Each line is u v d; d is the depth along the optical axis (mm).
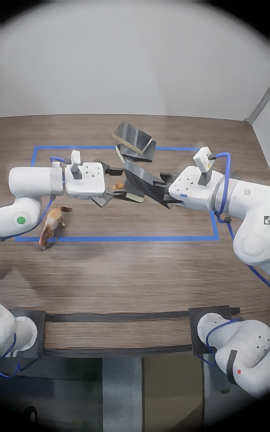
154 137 1148
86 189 516
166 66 934
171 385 1353
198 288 833
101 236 906
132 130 989
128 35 796
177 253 889
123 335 754
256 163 1111
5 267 834
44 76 961
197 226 943
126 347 737
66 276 832
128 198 987
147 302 805
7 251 861
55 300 793
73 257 864
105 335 751
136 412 1274
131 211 960
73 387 1329
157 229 929
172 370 1396
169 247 898
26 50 825
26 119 1175
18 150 1079
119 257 872
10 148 1083
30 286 809
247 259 325
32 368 1363
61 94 1069
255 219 333
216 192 413
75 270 843
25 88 1015
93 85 1028
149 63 921
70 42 813
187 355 1440
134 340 748
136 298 810
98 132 1147
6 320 478
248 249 323
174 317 768
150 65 930
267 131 1096
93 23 742
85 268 848
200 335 729
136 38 809
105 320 773
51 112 1180
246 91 1042
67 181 513
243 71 931
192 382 1362
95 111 1190
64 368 1379
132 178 627
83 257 866
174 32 780
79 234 906
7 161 1048
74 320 768
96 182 530
